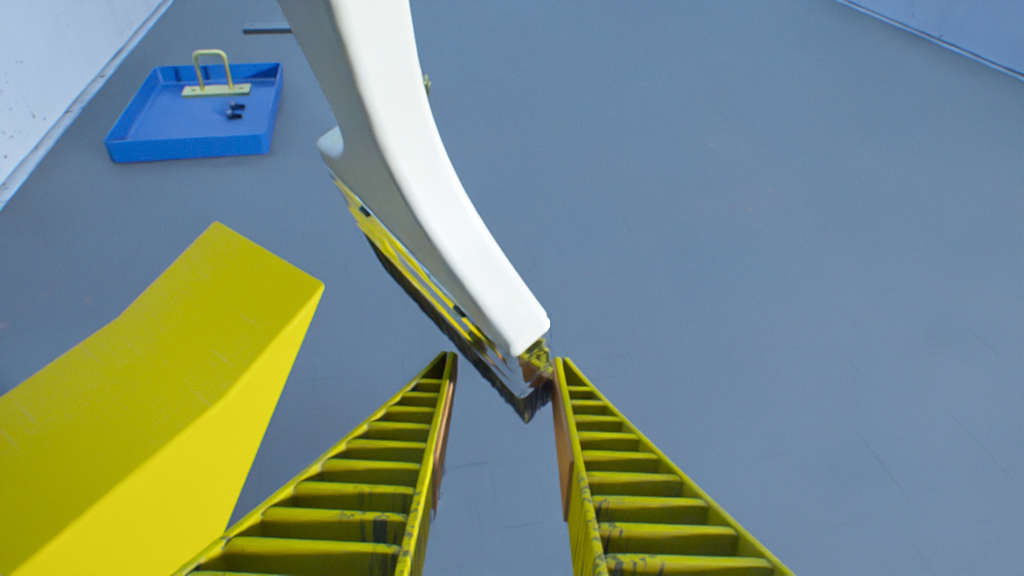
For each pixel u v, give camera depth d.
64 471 0.340
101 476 0.338
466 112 1.090
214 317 0.407
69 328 0.614
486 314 0.130
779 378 0.608
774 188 0.923
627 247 0.778
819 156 1.021
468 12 1.616
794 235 0.821
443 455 0.152
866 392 0.598
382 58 0.088
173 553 0.386
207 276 0.427
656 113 1.131
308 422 0.537
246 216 0.792
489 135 1.019
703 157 0.994
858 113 1.187
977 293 0.738
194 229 0.763
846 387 0.602
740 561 0.105
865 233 0.834
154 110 1.029
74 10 1.068
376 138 0.102
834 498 0.502
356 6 0.077
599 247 0.775
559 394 0.167
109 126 0.983
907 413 0.579
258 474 0.494
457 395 0.571
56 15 1.002
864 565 0.456
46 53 0.960
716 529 0.114
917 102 1.257
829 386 0.603
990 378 0.622
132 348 0.401
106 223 0.764
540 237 0.786
